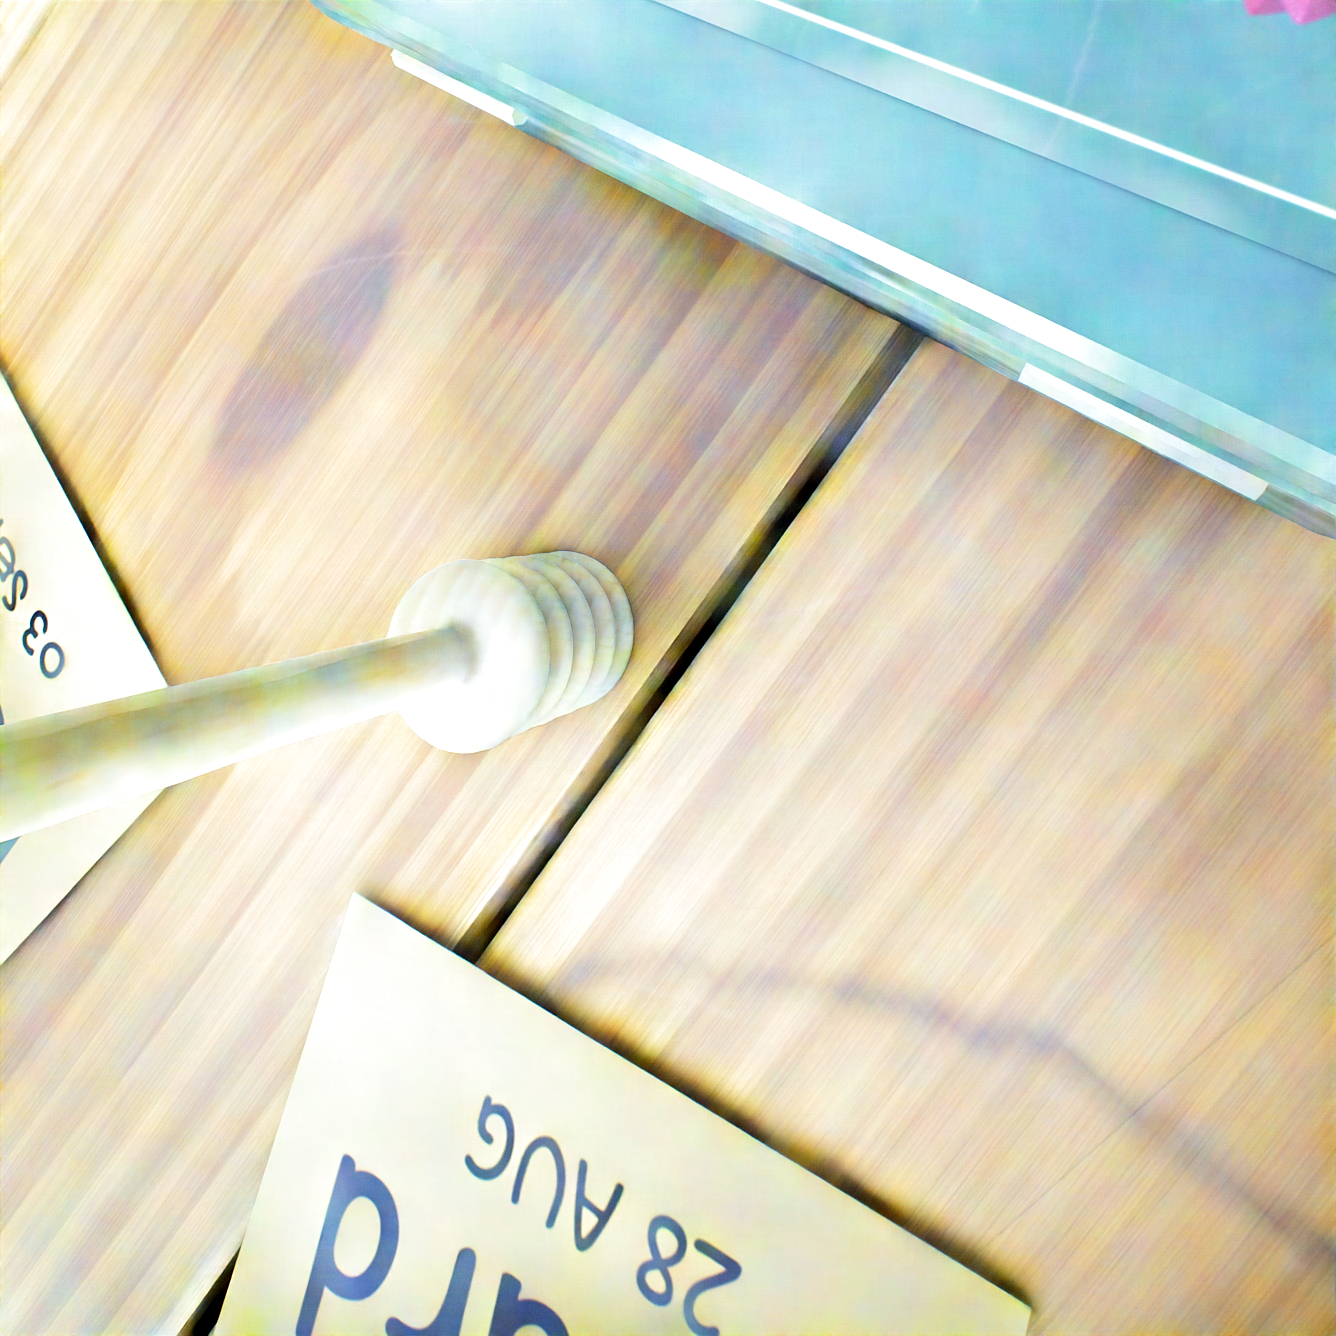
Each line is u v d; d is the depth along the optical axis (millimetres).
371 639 133
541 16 80
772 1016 105
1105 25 63
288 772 134
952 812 103
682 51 75
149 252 163
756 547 119
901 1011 101
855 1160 100
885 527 111
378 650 86
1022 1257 93
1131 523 102
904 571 109
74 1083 137
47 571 154
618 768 118
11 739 55
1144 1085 92
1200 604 98
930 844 103
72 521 155
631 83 76
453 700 98
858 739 108
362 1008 120
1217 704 96
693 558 119
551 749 121
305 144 155
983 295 63
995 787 102
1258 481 64
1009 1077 97
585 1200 106
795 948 106
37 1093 139
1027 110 64
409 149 147
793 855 108
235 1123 126
